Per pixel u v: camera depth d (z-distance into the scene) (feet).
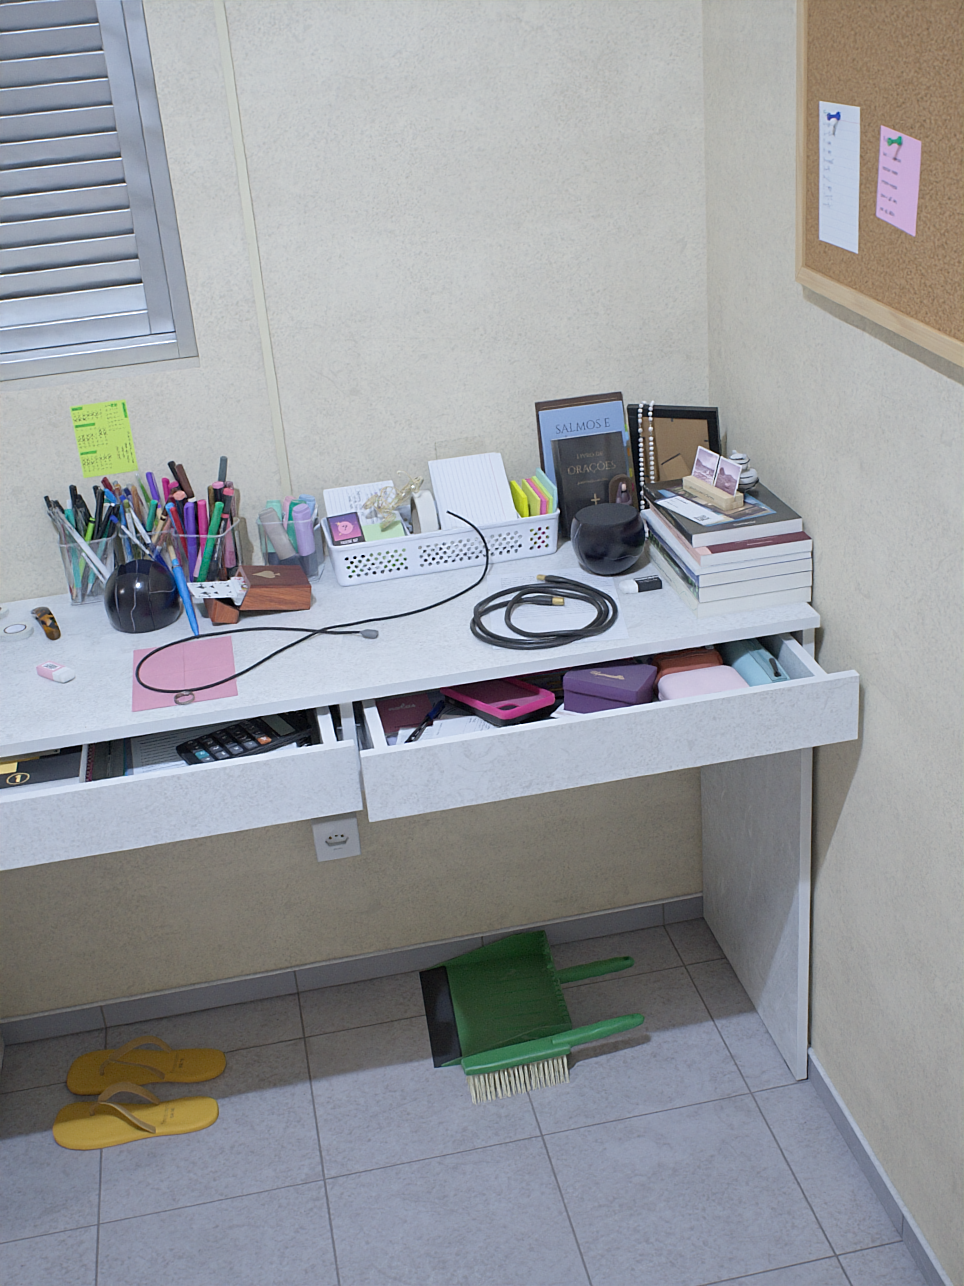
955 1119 5.732
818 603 6.323
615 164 6.787
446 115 6.562
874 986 6.359
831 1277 6.278
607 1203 6.741
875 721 5.916
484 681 6.450
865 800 6.143
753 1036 7.659
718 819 7.966
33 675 6.297
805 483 6.259
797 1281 6.275
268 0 6.239
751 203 6.367
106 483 6.906
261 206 6.569
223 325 6.746
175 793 5.641
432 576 6.915
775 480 6.602
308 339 6.845
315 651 6.290
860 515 5.752
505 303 6.950
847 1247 6.412
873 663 5.847
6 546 6.966
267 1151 7.199
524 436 7.231
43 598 7.048
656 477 7.271
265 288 6.715
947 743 5.308
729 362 6.956
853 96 5.141
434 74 6.483
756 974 7.714
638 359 7.183
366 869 8.050
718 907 8.228
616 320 7.084
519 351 7.056
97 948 7.932
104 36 6.509
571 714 6.099
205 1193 6.984
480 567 6.966
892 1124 6.394
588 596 6.568
